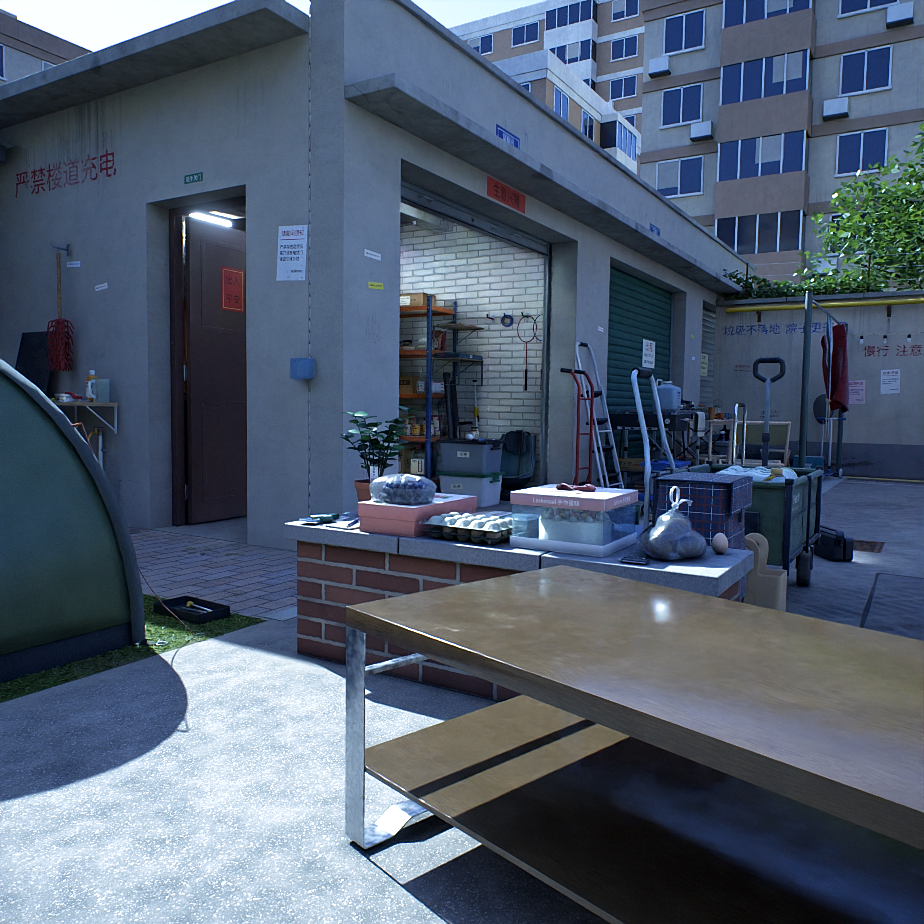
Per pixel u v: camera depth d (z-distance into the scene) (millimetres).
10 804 1572
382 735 1925
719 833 1199
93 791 1629
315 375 4167
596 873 1091
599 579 1679
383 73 4232
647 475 2446
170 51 4311
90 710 2054
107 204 5008
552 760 1438
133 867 1366
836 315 9746
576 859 1124
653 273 8226
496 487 6386
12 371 2522
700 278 9274
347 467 4135
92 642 2478
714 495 2331
